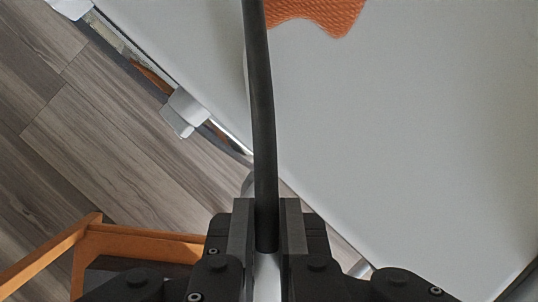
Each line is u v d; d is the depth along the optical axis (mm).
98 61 1240
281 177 298
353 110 291
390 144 294
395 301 113
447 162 296
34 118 1248
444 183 297
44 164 1259
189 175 1272
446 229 299
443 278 302
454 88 292
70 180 1265
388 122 293
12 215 1268
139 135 1259
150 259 1136
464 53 290
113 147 1260
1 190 1262
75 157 1260
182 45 285
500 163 296
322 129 292
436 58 290
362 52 288
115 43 466
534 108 294
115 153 1262
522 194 299
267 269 163
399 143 294
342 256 1301
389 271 121
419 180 296
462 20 288
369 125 292
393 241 299
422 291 116
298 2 282
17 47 1232
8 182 1261
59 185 1265
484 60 291
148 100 1252
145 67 473
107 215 1275
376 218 297
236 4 284
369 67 289
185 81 288
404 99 292
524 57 291
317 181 294
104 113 1252
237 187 1278
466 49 290
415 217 298
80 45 1236
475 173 297
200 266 125
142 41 286
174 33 285
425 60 290
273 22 283
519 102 294
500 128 295
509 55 291
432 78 291
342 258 1302
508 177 297
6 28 1227
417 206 297
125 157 1263
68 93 1245
